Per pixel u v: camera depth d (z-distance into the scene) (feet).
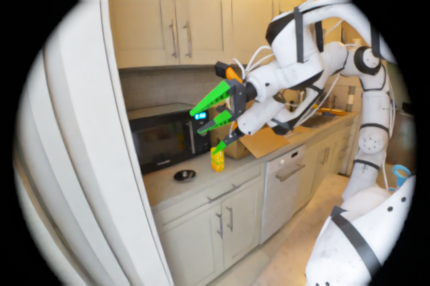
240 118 2.215
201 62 2.994
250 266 4.211
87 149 1.131
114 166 1.275
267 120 2.077
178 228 2.568
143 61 2.441
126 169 1.338
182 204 2.513
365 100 2.119
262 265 4.209
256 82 1.491
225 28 3.059
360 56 1.747
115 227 1.410
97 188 1.240
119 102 1.186
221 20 2.989
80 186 1.129
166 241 2.500
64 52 0.887
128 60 2.318
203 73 4.198
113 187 1.313
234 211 3.345
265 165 3.477
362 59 1.741
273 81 1.476
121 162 1.299
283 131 2.217
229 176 2.740
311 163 5.001
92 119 1.100
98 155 1.185
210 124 1.648
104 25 0.981
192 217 2.677
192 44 2.822
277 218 4.518
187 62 2.844
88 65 0.992
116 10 2.034
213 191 2.826
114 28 2.082
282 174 3.942
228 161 3.041
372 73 1.824
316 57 1.208
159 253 1.809
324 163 5.751
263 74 1.463
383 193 0.913
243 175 3.182
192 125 2.973
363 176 2.359
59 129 0.982
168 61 2.656
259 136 3.074
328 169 6.249
